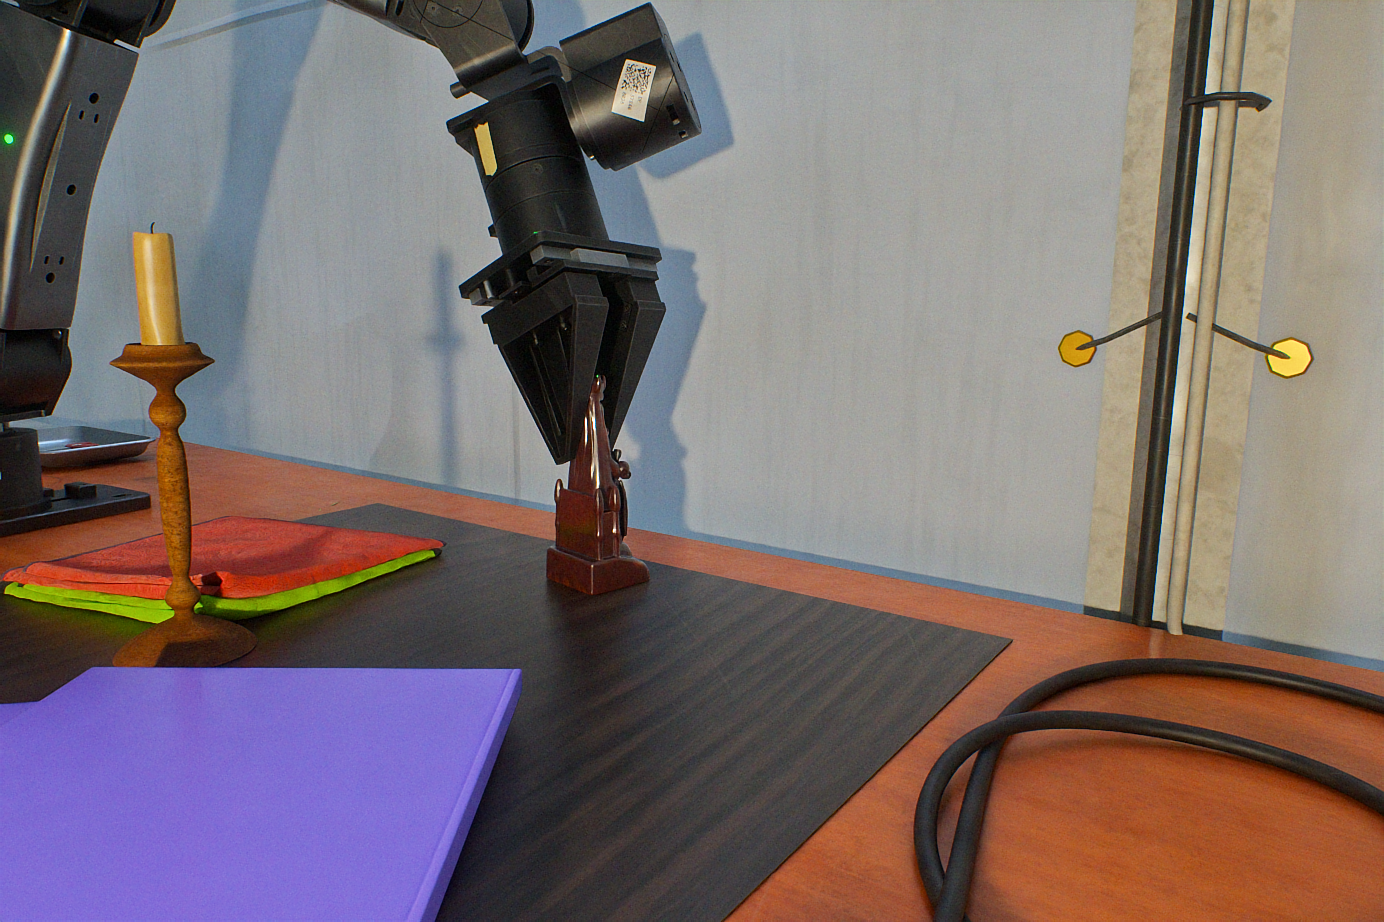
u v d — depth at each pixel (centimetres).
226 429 105.2
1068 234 52.3
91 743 31.4
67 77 57.4
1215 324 48.0
